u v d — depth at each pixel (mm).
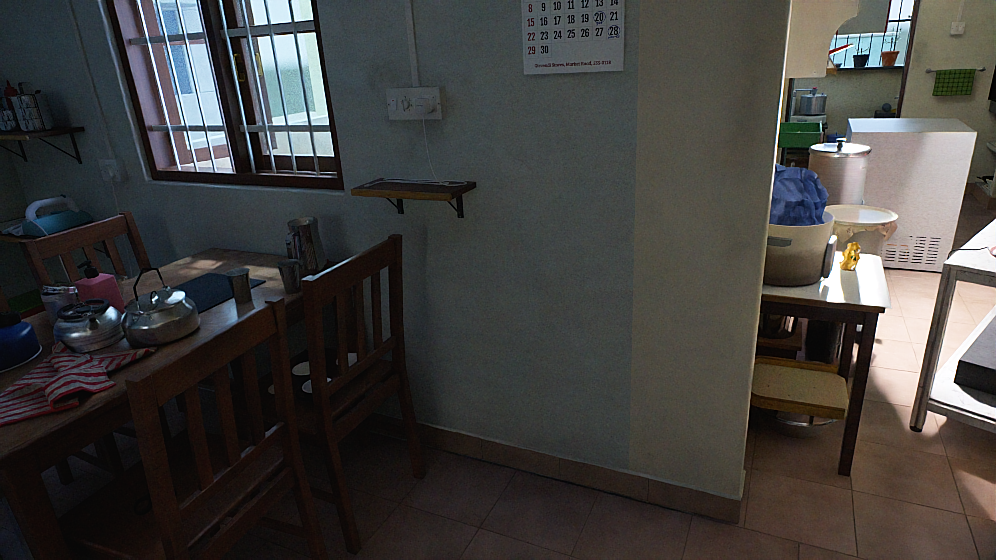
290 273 1935
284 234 2357
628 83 1615
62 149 2779
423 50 1836
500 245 1957
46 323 1861
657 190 1680
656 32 1542
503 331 2070
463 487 2173
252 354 1431
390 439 2466
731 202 1607
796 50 2409
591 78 1651
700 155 1600
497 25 1712
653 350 1853
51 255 2194
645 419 1950
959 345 2885
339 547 1945
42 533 1341
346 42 1941
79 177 2797
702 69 1527
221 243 2534
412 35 1822
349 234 2216
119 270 2418
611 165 1711
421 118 1881
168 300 1683
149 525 1447
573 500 2078
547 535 1939
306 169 2324
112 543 1399
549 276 1919
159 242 2710
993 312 2853
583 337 1943
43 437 1290
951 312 3207
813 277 2031
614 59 1597
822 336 2654
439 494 2147
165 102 2562
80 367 1518
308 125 2187
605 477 2091
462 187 1846
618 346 1900
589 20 1591
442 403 2308
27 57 2658
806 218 1989
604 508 2034
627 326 1863
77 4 2408
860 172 2776
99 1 2361
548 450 2166
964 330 3018
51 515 1354
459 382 2235
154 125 2549
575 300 1909
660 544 1877
